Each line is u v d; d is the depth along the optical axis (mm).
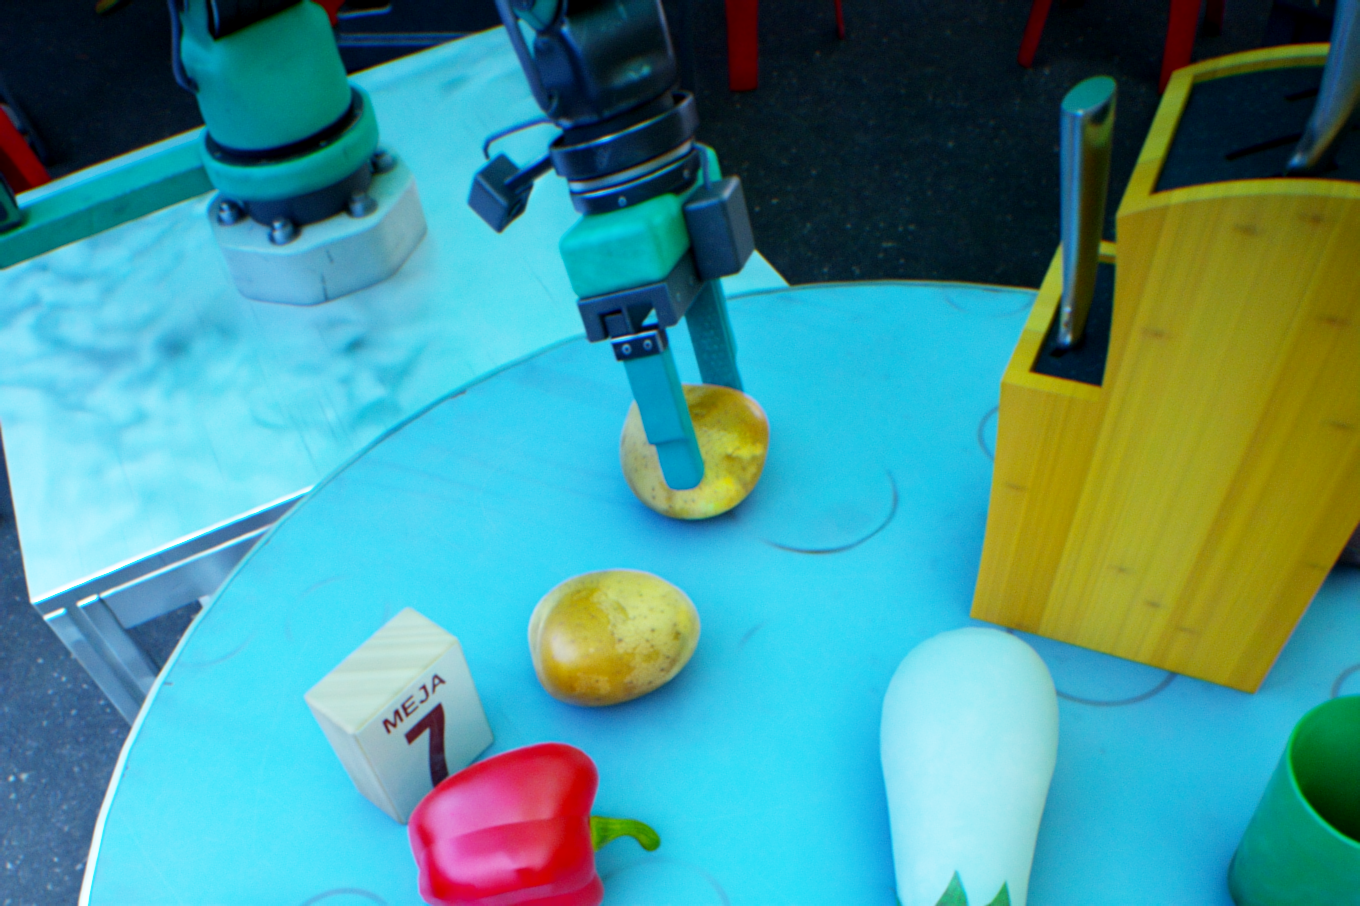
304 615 605
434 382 778
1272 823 414
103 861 540
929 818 441
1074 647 541
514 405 672
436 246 864
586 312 496
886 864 494
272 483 745
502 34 1038
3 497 1847
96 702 1592
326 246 807
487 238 861
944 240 1914
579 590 512
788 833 507
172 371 822
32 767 1546
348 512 642
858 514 598
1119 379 414
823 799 514
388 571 614
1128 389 416
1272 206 340
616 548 604
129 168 812
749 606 574
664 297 480
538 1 427
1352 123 328
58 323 874
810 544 591
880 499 602
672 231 477
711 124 2183
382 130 968
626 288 483
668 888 500
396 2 1537
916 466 612
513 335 795
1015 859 436
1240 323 376
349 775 526
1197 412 412
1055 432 446
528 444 653
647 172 469
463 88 991
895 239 1929
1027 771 440
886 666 547
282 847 533
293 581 619
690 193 495
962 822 434
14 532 1798
